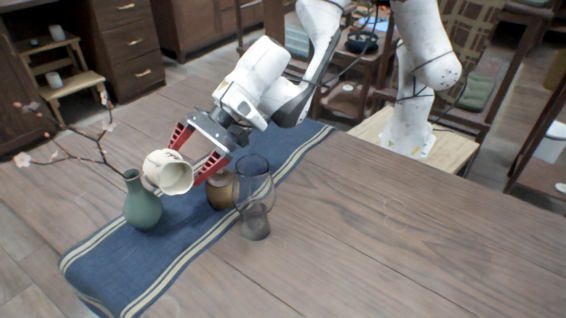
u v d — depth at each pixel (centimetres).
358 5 304.5
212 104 115.5
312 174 89.2
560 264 69.5
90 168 90.3
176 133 75.2
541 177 175.6
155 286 64.6
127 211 69.2
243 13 343.7
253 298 63.1
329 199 82.4
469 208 80.7
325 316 60.7
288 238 73.5
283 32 210.3
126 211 69.4
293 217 78.0
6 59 185.4
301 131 103.9
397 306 62.3
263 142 99.4
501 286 65.6
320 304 62.4
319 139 100.7
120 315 61.0
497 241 73.6
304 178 88.0
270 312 61.2
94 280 65.4
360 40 191.0
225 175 76.4
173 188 69.5
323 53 77.7
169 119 108.3
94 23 218.0
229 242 72.6
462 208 80.7
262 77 70.1
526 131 234.9
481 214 79.4
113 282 65.1
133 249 71.0
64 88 223.0
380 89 190.0
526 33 138.1
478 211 80.1
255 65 69.5
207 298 63.1
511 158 212.5
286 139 100.7
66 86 225.1
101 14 215.4
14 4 178.1
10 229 167.1
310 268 68.0
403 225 76.6
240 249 71.3
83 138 100.2
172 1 273.7
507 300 63.5
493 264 69.3
